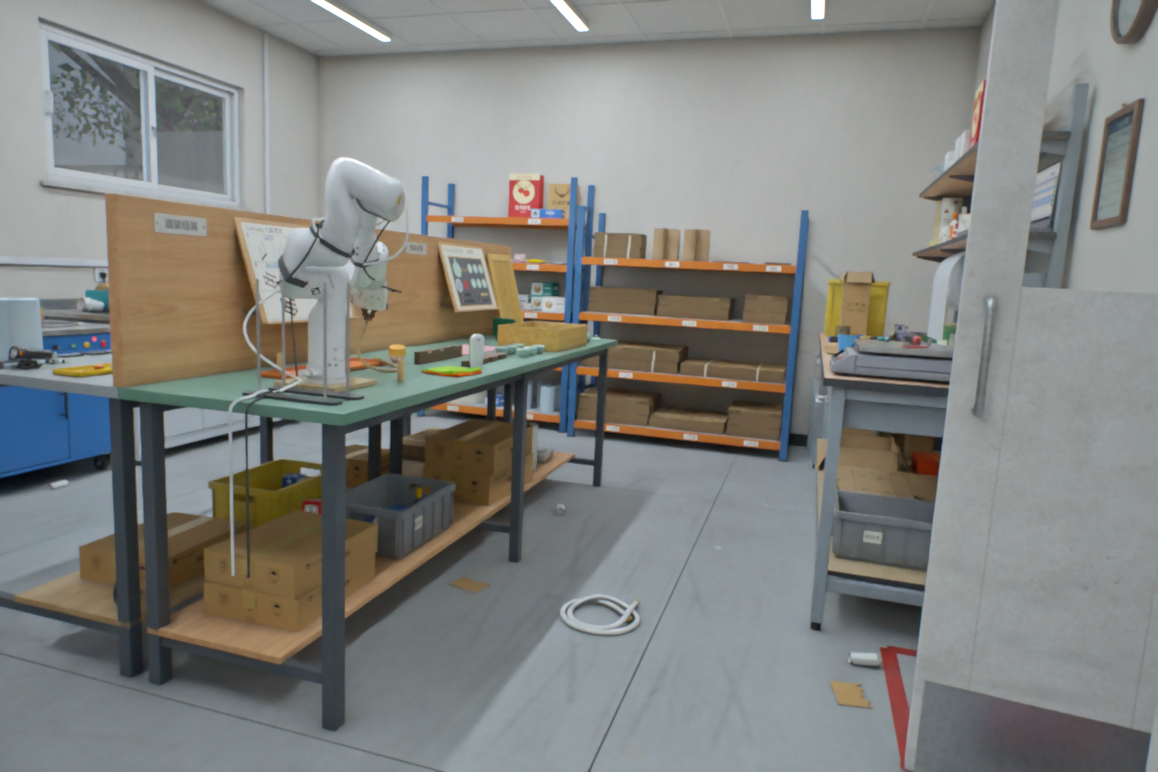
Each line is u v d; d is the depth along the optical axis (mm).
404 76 5881
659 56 5275
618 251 5159
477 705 1947
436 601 2544
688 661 2225
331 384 1953
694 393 5494
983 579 1647
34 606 2078
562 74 5500
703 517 3594
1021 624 1626
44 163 4027
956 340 1616
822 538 2418
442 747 1769
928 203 4876
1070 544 1572
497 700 1974
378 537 2489
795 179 5104
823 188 5057
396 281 2990
